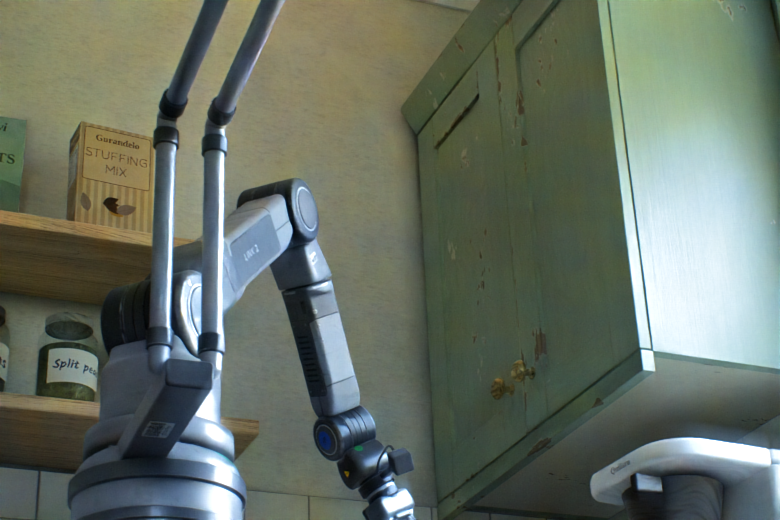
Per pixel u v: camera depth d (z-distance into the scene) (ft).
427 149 9.513
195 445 4.688
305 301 6.160
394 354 8.998
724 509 6.600
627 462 6.378
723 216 7.342
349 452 6.182
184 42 9.400
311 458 8.492
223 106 4.467
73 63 9.023
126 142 8.355
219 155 4.503
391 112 9.786
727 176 7.470
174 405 4.217
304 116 9.506
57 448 7.639
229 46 9.519
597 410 7.156
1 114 8.688
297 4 9.878
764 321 7.149
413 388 8.946
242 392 8.506
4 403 7.148
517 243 8.122
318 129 9.504
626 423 7.594
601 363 7.104
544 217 7.928
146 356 4.812
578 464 8.098
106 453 4.632
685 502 6.269
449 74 9.241
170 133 4.466
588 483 8.376
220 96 4.452
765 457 6.372
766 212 7.465
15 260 7.891
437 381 8.849
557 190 7.834
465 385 8.543
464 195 8.939
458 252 8.901
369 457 6.180
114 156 8.281
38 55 8.955
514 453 7.801
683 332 6.930
